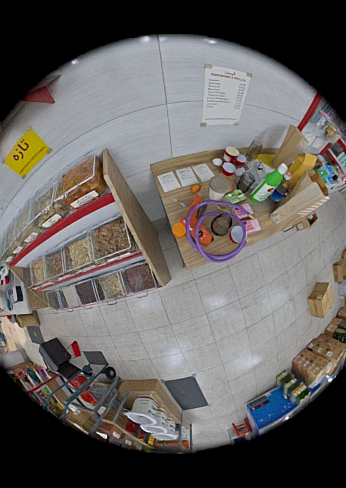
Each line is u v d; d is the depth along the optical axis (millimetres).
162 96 255
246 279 1282
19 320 849
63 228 462
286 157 471
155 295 1317
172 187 608
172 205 588
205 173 617
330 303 791
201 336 1184
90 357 1147
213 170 620
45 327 1254
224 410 783
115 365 1128
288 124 356
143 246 581
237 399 841
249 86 192
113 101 220
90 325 1267
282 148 466
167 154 555
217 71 150
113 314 1292
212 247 536
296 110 227
